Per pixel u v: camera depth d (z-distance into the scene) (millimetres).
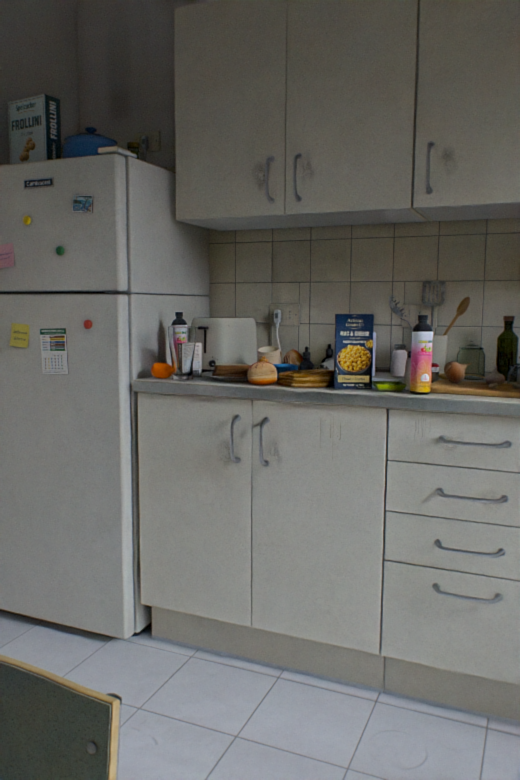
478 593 1733
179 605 2112
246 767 1623
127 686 1965
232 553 2013
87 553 2176
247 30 2068
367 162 1967
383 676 1934
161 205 2203
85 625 2214
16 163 2291
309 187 2046
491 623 1728
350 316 1823
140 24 2587
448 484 1732
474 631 1748
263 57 2057
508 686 1794
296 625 1955
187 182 2209
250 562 1992
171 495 2077
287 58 2028
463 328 2230
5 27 2350
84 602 2204
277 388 1875
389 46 1906
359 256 2342
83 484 2150
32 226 2114
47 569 2252
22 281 2155
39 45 2509
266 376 1912
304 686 1971
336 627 1904
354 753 1678
